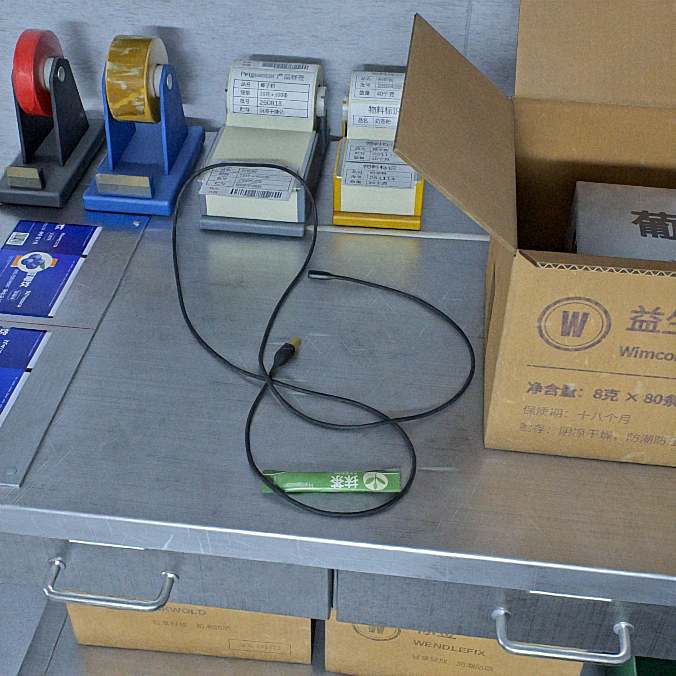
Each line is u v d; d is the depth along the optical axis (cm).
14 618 164.4
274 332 98.9
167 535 81.2
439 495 82.9
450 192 70.9
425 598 87.7
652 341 76.6
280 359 93.9
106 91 110.2
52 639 139.2
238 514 81.0
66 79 116.8
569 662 124.0
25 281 104.1
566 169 96.1
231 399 91.4
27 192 114.1
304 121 116.7
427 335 98.9
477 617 88.7
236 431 88.2
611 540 79.5
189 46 127.2
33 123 119.5
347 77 127.3
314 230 108.0
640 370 78.7
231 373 94.1
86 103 134.7
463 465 85.5
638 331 76.1
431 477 84.4
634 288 73.5
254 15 123.3
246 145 113.7
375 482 82.9
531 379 80.8
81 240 110.0
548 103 91.8
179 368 94.6
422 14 120.6
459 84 84.5
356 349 97.1
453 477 84.4
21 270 105.6
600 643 89.0
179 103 119.4
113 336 98.1
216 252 109.3
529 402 82.6
